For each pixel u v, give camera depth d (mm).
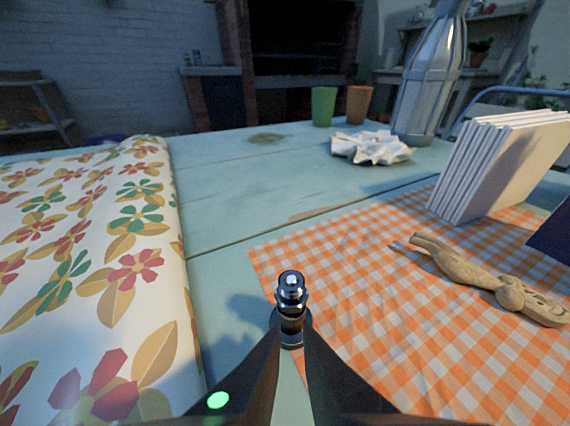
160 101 2322
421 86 414
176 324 134
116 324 124
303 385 122
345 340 141
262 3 2246
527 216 259
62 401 96
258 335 144
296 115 2876
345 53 2366
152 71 2166
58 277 167
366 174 356
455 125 872
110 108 2157
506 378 124
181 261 183
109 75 2034
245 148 464
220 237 224
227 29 1961
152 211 227
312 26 2587
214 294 169
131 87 2152
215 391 59
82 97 2023
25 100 1866
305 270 189
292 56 2111
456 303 163
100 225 205
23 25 1668
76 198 278
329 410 60
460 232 233
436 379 124
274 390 84
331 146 450
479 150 204
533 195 302
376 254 205
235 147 470
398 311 158
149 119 2357
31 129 1697
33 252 200
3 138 1917
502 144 186
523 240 223
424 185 324
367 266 193
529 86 1656
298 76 2204
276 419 110
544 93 674
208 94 1878
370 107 3116
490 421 109
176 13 2037
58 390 99
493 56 1818
